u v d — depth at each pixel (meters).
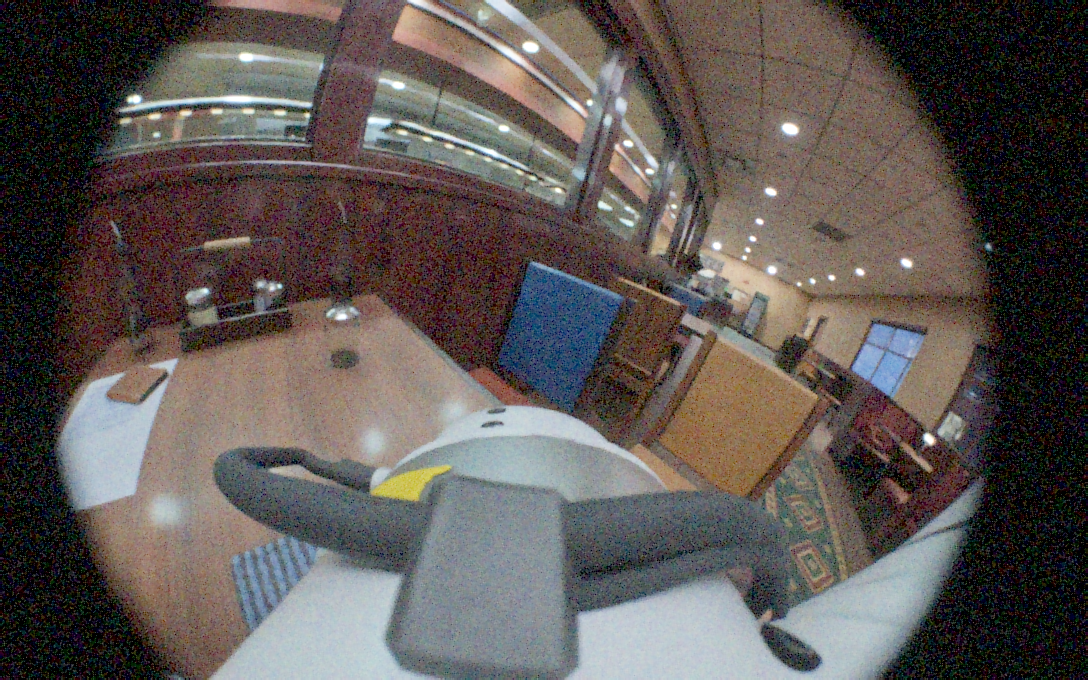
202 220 0.283
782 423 0.505
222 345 0.299
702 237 4.169
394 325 0.533
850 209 1.457
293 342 0.378
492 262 1.035
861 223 1.480
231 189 0.307
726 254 8.819
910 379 1.370
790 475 1.474
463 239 0.882
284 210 0.433
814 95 0.644
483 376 0.951
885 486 0.854
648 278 2.596
